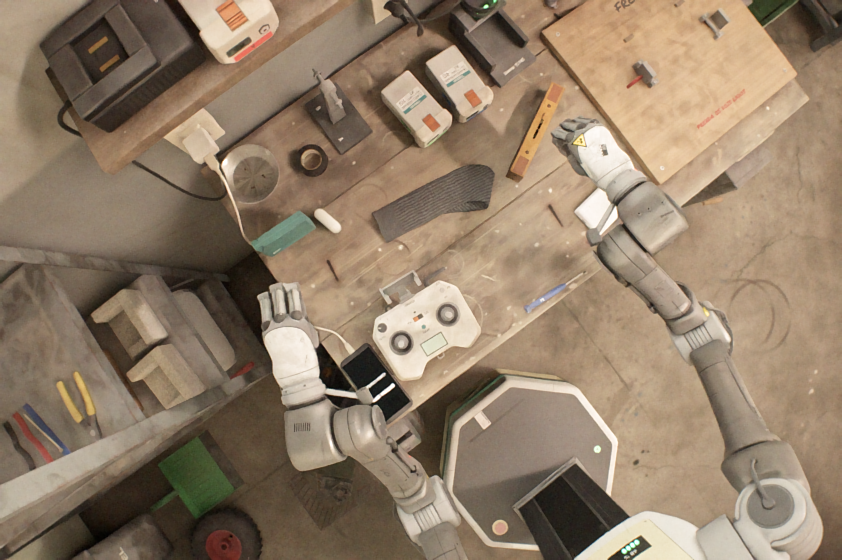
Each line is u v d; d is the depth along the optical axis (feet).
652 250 2.302
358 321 3.106
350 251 3.135
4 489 1.540
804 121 5.864
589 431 4.793
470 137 3.182
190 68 1.650
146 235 3.549
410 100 3.045
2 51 1.497
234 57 1.645
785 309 5.704
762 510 1.922
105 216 2.930
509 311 3.107
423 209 3.132
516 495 4.754
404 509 2.737
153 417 2.698
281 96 3.097
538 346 5.688
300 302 2.325
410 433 4.798
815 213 5.783
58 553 4.918
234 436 5.630
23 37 1.515
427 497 2.730
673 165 3.106
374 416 2.192
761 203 5.793
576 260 3.127
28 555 4.538
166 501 5.405
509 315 3.105
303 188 3.164
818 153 5.836
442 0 3.225
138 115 1.687
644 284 2.537
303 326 2.263
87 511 5.567
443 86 3.053
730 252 5.753
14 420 2.558
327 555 5.534
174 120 1.705
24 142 1.940
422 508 2.815
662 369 5.664
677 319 2.788
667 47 3.161
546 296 3.074
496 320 3.104
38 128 1.933
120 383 2.642
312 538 5.548
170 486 5.591
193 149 2.479
